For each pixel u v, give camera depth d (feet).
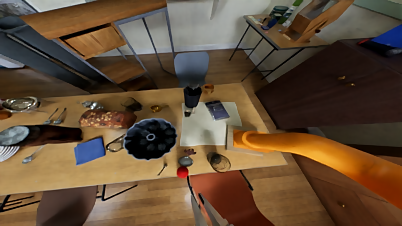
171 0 4.023
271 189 2.944
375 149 2.130
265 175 3.117
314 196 2.853
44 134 1.127
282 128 3.543
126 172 1.295
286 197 2.850
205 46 6.343
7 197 1.922
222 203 1.797
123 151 1.423
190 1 4.154
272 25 3.242
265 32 3.246
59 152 1.427
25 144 1.037
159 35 5.422
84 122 1.272
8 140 0.982
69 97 1.924
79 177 1.274
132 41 5.614
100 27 2.359
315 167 2.731
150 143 1.435
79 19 1.774
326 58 2.254
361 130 2.628
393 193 0.452
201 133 1.535
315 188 2.873
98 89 4.990
